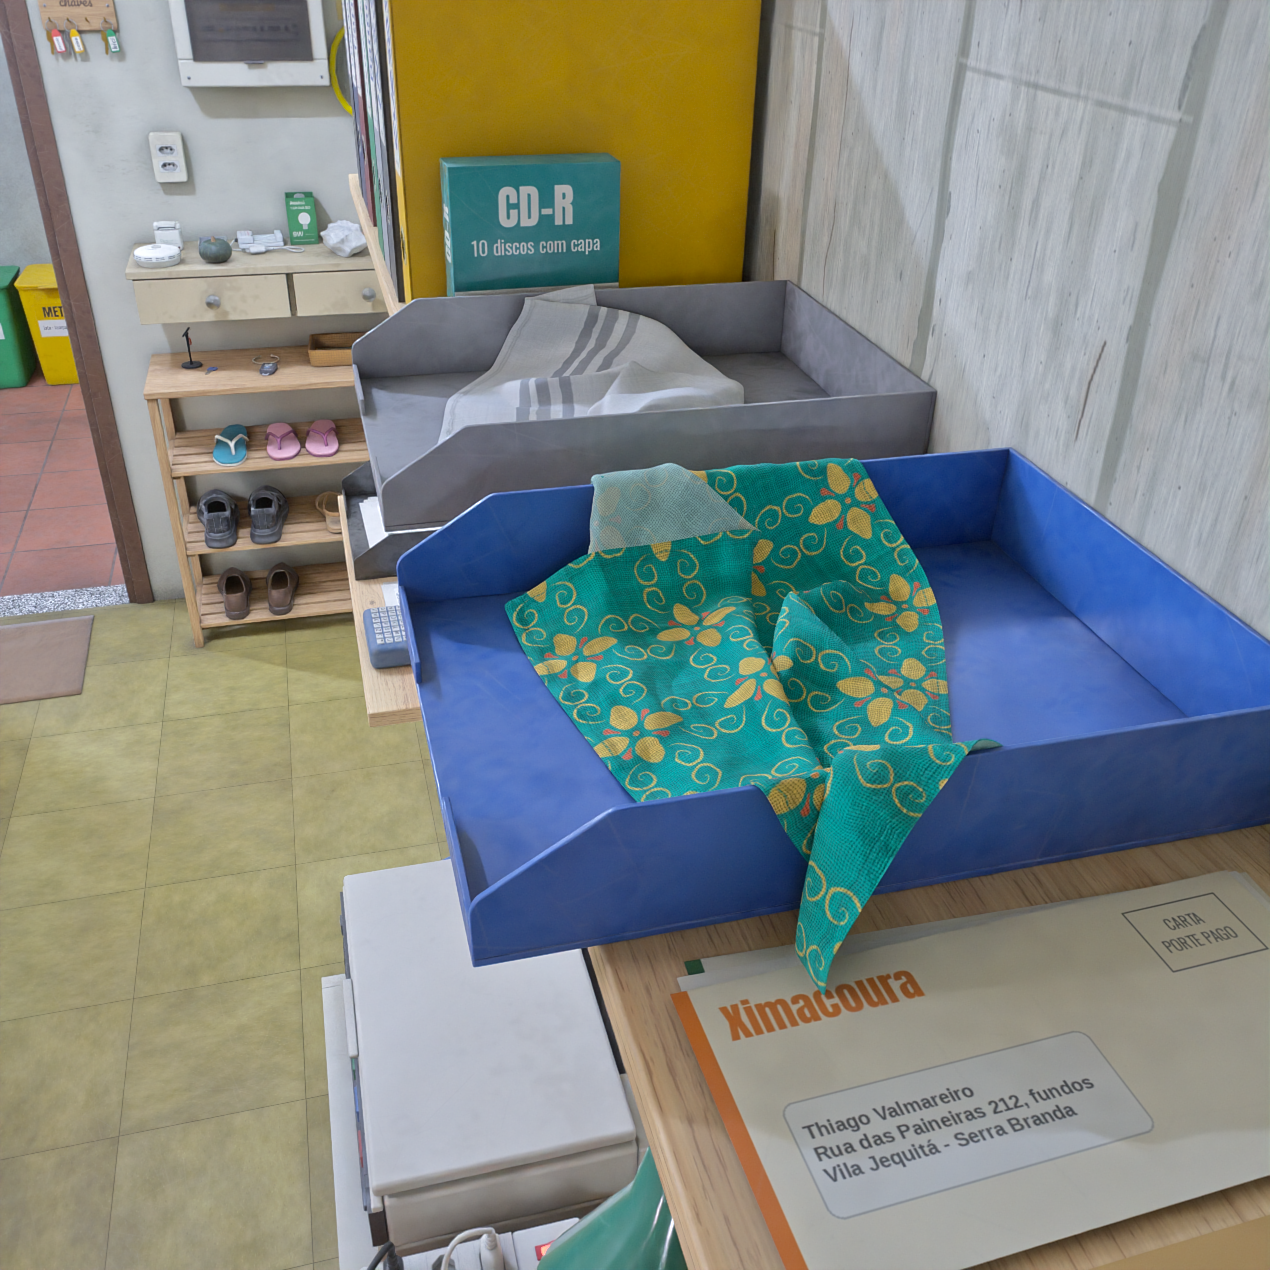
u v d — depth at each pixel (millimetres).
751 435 737
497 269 917
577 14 893
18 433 4480
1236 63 490
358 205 1420
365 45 1120
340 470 3418
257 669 3187
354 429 3273
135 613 3413
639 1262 630
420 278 962
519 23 886
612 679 561
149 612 3419
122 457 3229
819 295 911
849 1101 378
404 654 1391
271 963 2326
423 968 1253
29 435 4467
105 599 3474
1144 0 537
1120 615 599
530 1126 1097
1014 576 672
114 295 3028
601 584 611
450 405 852
